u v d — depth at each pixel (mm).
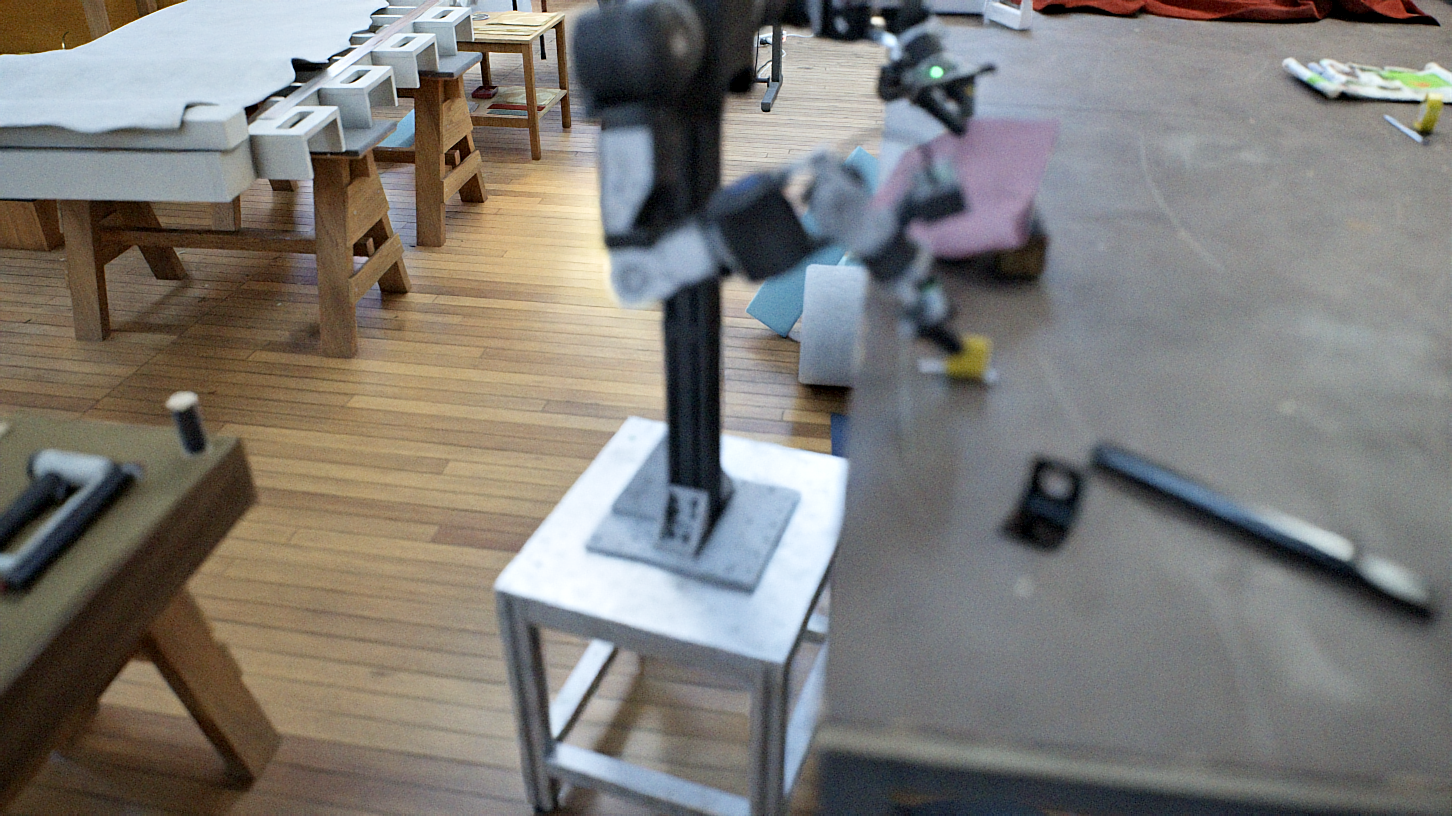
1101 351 1145
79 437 1456
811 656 1949
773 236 1002
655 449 1448
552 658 1941
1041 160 1265
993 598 813
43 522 1293
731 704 1850
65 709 1159
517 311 3124
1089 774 695
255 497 1509
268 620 2017
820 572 1436
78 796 1665
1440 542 868
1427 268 1340
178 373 2812
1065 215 1478
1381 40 2452
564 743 1775
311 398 2706
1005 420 1027
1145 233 1426
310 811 1652
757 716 1360
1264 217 1481
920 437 1002
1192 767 678
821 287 2592
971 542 870
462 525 2270
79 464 1333
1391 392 1075
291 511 2307
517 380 2787
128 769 1714
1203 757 682
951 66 1368
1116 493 927
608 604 1381
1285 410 1045
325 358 2883
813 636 1824
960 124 1348
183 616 1609
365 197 2864
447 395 2722
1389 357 1138
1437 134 1830
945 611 800
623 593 1399
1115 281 1296
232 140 2319
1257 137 1793
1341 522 892
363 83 2783
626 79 1000
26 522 1276
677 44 1011
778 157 4295
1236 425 1021
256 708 1725
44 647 1121
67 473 1330
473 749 1762
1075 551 860
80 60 2757
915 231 1334
